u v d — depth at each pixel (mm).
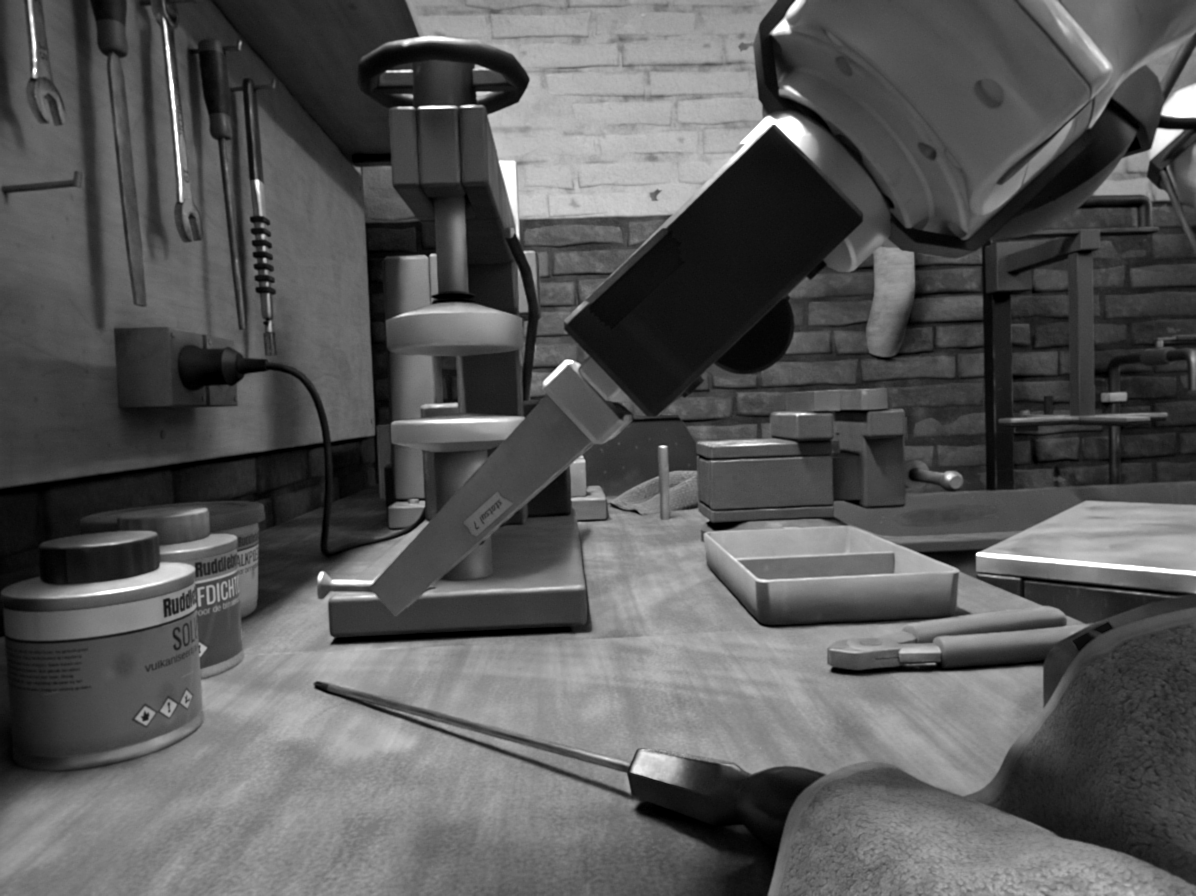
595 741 342
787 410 874
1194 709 187
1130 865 160
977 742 326
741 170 207
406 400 1027
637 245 1737
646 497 1137
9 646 338
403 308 1023
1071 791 199
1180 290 1790
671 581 647
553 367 1740
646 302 210
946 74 176
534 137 1716
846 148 225
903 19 174
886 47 187
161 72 802
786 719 358
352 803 295
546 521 803
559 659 457
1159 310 1786
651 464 1286
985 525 1657
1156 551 631
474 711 382
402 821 281
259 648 501
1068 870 164
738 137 1733
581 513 1002
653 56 1719
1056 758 209
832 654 416
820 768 309
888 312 1685
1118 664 203
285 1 972
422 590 258
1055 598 616
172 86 761
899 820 192
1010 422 1388
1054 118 165
